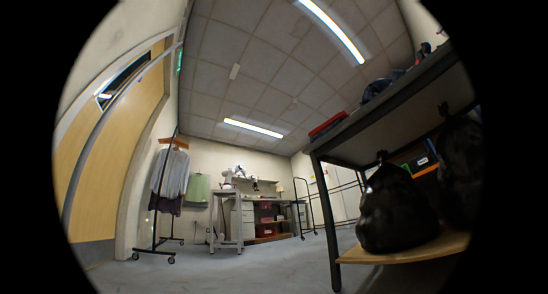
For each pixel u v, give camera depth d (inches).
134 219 33.38
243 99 85.32
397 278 11.61
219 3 30.64
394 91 14.05
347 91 81.16
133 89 25.84
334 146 25.59
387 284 11.64
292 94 84.65
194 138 113.68
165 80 46.74
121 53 12.59
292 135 129.74
